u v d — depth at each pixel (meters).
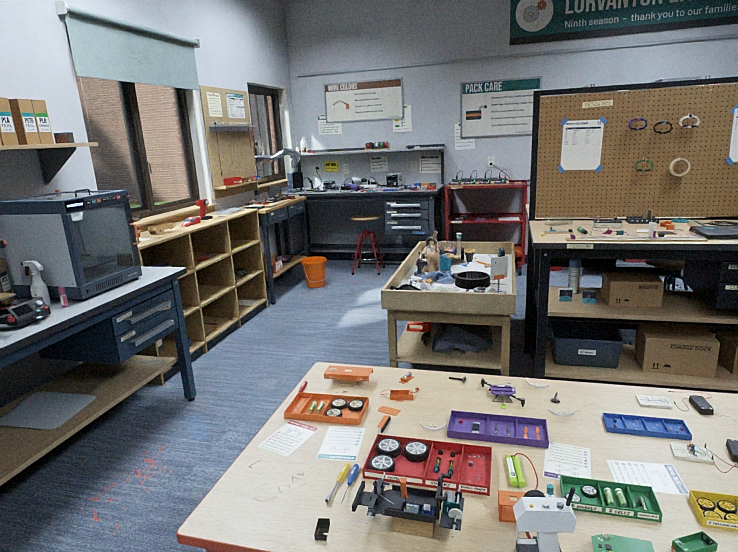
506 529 1.031
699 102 2.695
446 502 1.008
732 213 2.797
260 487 1.195
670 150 2.793
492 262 2.665
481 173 5.399
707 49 4.570
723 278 2.351
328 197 5.254
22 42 2.558
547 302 2.599
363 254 6.019
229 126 4.359
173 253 3.446
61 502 2.154
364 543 1.015
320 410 1.498
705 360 2.603
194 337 3.597
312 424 1.447
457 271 3.451
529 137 5.173
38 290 2.190
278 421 1.472
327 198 5.260
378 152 5.634
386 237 5.885
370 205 5.829
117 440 2.589
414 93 5.356
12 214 2.223
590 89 2.820
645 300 2.654
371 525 1.061
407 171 5.606
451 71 5.198
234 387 3.083
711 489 1.112
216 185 4.263
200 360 3.494
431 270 3.443
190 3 3.882
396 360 2.936
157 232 3.248
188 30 3.867
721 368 2.710
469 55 5.111
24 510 2.117
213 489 1.197
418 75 5.295
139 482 2.255
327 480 1.207
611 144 2.863
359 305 4.451
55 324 1.982
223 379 3.195
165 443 2.541
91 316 2.215
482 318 2.738
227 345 3.728
